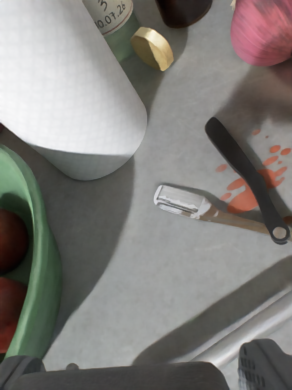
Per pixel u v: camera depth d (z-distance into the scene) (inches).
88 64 10.14
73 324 11.31
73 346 10.96
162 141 13.14
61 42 9.13
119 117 12.02
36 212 9.61
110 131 11.98
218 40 14.25
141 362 9.84
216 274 10.03
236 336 7.95
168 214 11.61
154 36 13.23
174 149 12.72
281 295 9.06
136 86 15.17
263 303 9.16
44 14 8.48
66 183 14.36
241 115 12.12
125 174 13.20
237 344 7.86
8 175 12.41
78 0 9.81
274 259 9.53
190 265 10.49
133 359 9.97
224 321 9.38
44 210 9.81
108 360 10.28
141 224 11.89
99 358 10.42
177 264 10.68
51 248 10.85
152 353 9.82
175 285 10.41
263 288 9.33
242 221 10.11
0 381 3.71
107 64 11.01
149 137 13.51
